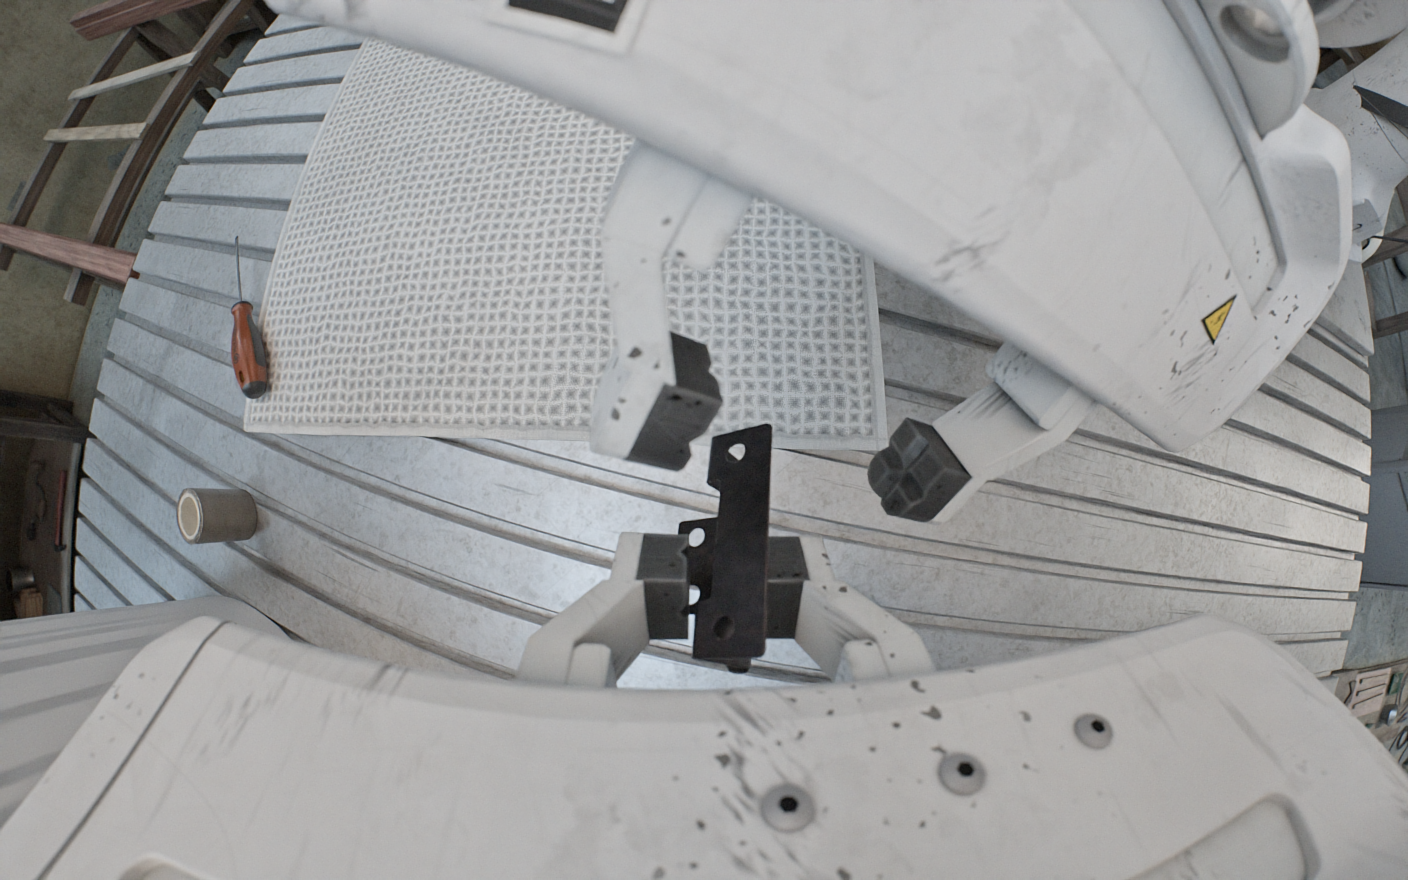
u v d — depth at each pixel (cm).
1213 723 5.4
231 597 20.4
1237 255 7.9
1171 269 7.1
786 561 9.9
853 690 6.2
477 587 23.7
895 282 29.4
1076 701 6.0
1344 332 35.1
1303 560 32.0
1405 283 184.6
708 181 5.1
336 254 24.2
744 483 10.3
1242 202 7.0
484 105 27.0
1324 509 34.6
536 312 25.9
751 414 26.9
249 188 23.4
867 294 28.7
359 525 22.8
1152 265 6.9
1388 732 140.0
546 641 6.8
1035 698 6.1
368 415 23.5
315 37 25.7
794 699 5.9
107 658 7.4
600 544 25.1
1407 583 99.9
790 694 6.0
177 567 18.8
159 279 21.7
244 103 23.8
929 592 27.2
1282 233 7.6
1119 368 8.2
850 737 5.4
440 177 25.9
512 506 24.6
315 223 24.1
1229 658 6.6
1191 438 11.2
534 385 25.4
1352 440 35.1
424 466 24.0
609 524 25.3
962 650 27.0
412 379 24.3
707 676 24.9
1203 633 7.3
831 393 27.6
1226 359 9.6
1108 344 7.7
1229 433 32.0
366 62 26.0
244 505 20.3
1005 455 10.2
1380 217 29.7
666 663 24.6
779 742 5.2
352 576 22.3
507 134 27.0
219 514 17.8
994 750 5.3
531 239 26.4
